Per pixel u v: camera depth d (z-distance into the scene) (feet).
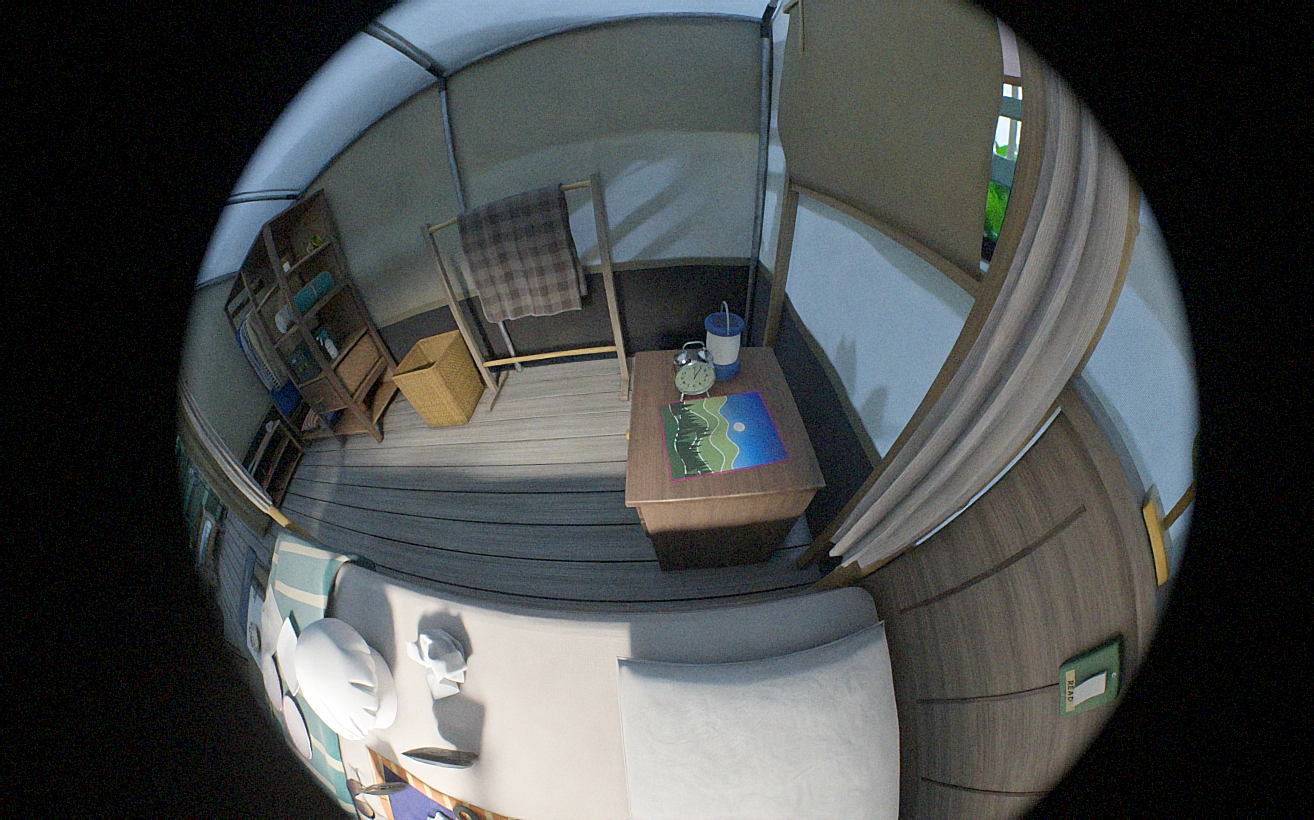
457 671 1.002
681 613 1.544
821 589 2.096
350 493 3.679
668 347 5.923
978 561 0.787
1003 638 0.543
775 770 0.637
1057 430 0.474
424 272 3.854
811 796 0.521
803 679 0.939
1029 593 0.495
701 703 0.906
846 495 2.564
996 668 0.513
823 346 2.848
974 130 0.429
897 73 0.571
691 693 0.950
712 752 0.732
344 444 4.479
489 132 2.461
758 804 0.533
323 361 2.842
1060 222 0.178
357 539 3.122
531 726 0.979
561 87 2.206
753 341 5.759
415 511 3.629
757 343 5.344
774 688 0.927
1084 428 0.320
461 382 4.578
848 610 1.401
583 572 3.283
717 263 4.613
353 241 2.791
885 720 0.733
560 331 5.341
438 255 3.139
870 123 0.974
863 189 1.365
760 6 1.199
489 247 3.186
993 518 0.745
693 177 3.531
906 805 0.467
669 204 3.830
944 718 0.649
